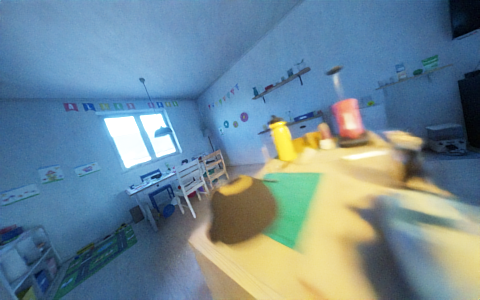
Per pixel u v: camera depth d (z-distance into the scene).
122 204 2.533
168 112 3.600
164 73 2.510
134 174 2.766
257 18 1.995
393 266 0.135
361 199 0.231
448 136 1.432
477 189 0.935
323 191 0.287
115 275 1.334
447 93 1.413
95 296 1.170
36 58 1.470
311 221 0.222
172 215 2.227
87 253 1.959
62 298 1.280
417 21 1.401
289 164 0.511
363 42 1.685
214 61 2.690
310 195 0.283
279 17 2.130
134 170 2.780
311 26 1.963
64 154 2.137
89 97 2.436
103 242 2.127
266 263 0.181
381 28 1.563
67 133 2.204
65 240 1.981
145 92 2.931
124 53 1.792
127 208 2.576
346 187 0.274
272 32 2.323
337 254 0.163
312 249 0.178
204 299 0.855
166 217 2.167
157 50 1.933
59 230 1.960
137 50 1.817
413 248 0.103
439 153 1.434
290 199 0.293
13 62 1.430
